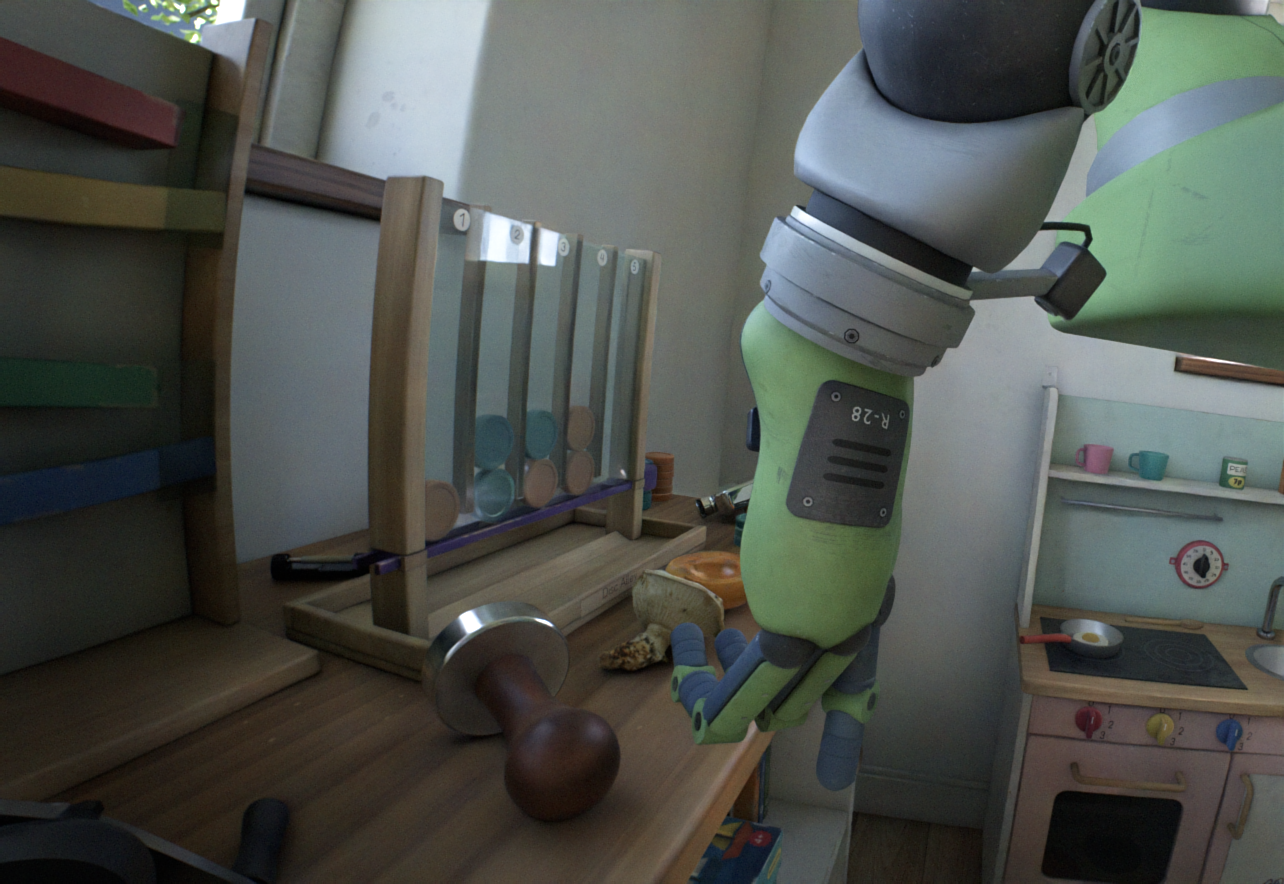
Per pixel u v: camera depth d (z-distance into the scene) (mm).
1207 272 228
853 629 190
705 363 1073
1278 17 1313
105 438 194
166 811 146
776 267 161
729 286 1129
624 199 766
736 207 1109
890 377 187
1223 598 1140
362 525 445
